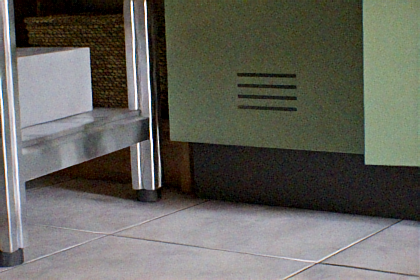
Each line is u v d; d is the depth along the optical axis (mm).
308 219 1534
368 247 1367
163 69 1822
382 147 1371
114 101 1874
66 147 1441
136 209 1644
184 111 1625
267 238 1433
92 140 1505
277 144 1540
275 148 1614
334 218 1535
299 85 1506
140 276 1272
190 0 1589
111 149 1556
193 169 1756
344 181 1556
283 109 1526
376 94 1364
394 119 1360
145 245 1420
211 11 1571
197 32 1590
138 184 1693
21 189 1340
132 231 1501
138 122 1632
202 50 1590
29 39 1990
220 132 1593
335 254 1344
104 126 1572
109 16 1832
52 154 1409
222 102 1583
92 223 1560
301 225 1499
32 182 1898
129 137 1607
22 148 1392
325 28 1469
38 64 1524
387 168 1514
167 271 1290
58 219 1595
